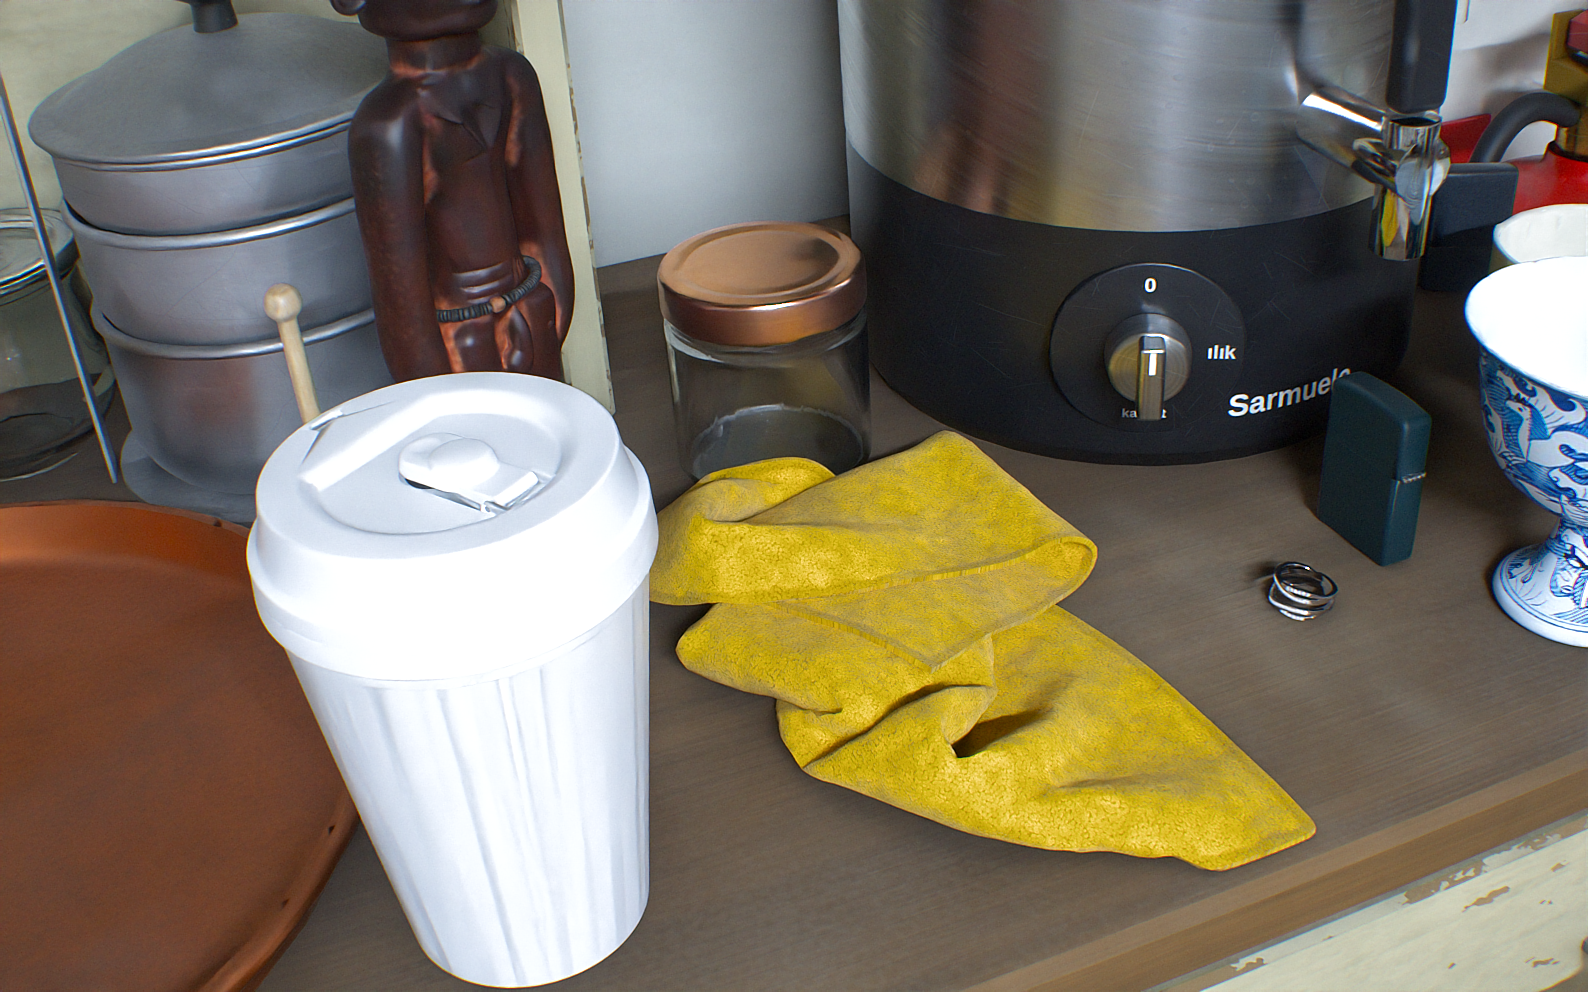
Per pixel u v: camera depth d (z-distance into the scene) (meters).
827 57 0.780
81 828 0.471
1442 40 0.473
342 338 0.588
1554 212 0.632
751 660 0.490
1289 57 0.517
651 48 0.746
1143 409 0.558
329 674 0.351
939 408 0.629
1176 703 0.489
